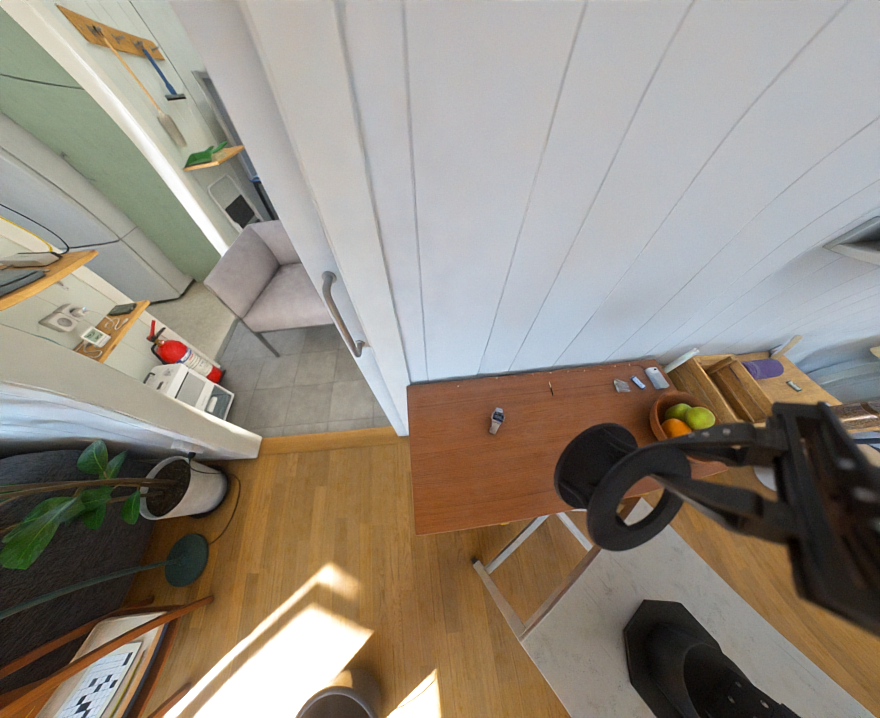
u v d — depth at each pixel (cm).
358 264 33.2
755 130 22.5
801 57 18.7
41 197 124.0
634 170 26.0
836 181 28.5
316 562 100.8
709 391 61.4
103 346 81.7
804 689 35.0
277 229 141.3
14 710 48.3
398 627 88.0
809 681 35.5
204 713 71.1
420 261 35.0
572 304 47.3
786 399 69.0
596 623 40.4
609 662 36.8
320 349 171.9
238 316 129.8
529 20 15.5
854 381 119.0
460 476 53.4
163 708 67.3
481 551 104.2
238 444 114.9
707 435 18.1
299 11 13.6
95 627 70.8
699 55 17.6
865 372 95.0
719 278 44.2
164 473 97.9
